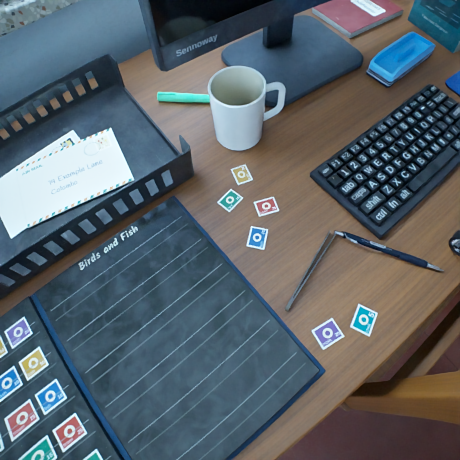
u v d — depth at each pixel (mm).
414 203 452
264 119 518
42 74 591
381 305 403
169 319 392
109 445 331
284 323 395
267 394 353
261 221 460
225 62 598
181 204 473
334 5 669
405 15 673
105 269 423
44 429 338
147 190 449
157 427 341
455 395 258
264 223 459
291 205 470
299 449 949
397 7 667
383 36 638
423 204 464
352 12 657
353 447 943
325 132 529
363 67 595
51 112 547
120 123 546
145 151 518
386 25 655
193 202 478
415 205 452
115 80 580
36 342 381
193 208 473
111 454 327
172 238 440
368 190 456
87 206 476
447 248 433
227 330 384
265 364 367
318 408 355
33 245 386
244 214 466
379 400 432
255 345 376
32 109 521
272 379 359
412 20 654
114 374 366
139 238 441
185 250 431
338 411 993
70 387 358
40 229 461
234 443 332
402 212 446
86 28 582
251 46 612
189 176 488
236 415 344
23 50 537
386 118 522
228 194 481
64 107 556
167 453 329
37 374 364
